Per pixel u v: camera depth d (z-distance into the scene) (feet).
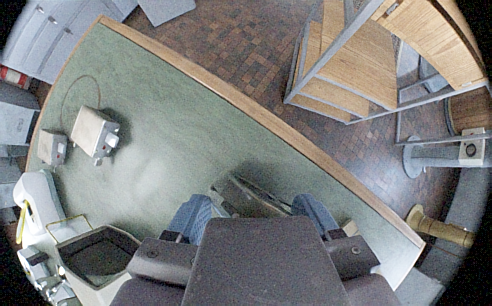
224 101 0.581
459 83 0.714
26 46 1.277
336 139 3.416
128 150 0.567
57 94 0.582
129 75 0.587
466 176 2.652
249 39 3.556
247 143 0.572
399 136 3.437
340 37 1.202
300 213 0.334
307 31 2.704
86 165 0.560
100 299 0.229
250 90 3.470
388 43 1.967
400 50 3.612
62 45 2.195
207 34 3.561
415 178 3.360
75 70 0.591
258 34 3.568
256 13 3.616
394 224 0.553
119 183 0.558
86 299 0.228
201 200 0.343
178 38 3.553
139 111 0.577
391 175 3.366
